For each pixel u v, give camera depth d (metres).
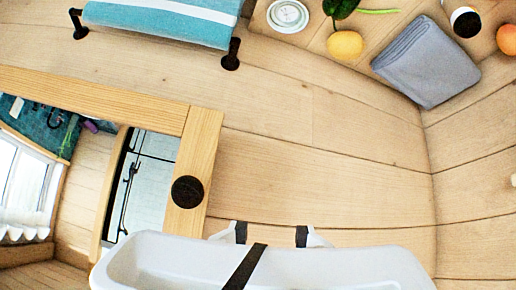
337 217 0.408
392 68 0.471
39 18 0.307
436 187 0.545
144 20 0.322
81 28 0.332
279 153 0.415
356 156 0.484
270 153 0.409
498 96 0.381
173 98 0.379
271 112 0.443
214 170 0.361
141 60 0.381
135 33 0.397
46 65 0.292
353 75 0.589
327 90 0.524
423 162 0.577
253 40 0.502
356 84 0.578
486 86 0.420
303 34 0.502
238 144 0.393
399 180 0.508
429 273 0.440
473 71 0.402
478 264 0.335
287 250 0.125
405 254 0.113
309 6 0.424
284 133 0.435
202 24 0.352
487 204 0.368
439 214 0.508
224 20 0.365
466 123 0.480
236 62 0.446
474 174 0.428
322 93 0.514
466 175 0.453
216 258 0.112
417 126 0.636
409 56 0.420
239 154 0.387
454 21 0.285
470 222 0.402
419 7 0.362
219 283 0.094
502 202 0.328
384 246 0.125
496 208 0.340
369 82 0.607
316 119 0.477
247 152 0.394
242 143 0.396
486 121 0.415
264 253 0.121
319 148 0.456
